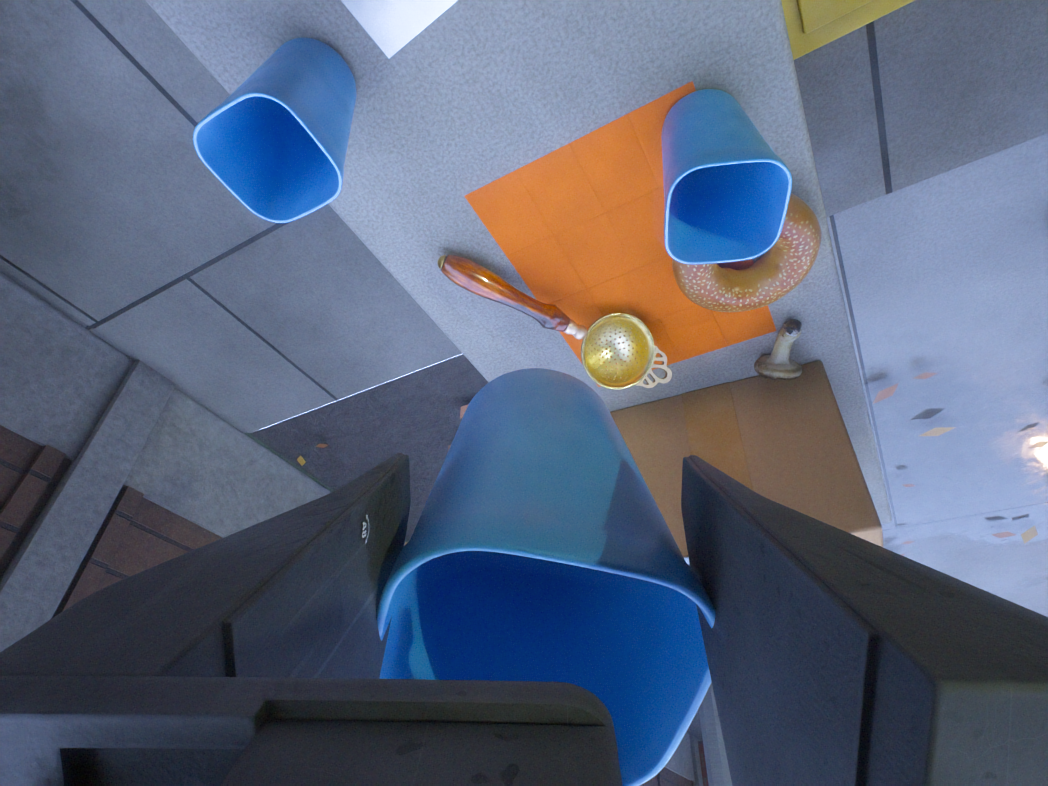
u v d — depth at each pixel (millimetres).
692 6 349
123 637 61
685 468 129
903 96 963
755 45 364
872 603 68
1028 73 932
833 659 70
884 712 62
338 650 94
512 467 130
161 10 363
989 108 973
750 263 483
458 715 52
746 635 95
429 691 53
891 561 78
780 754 84
